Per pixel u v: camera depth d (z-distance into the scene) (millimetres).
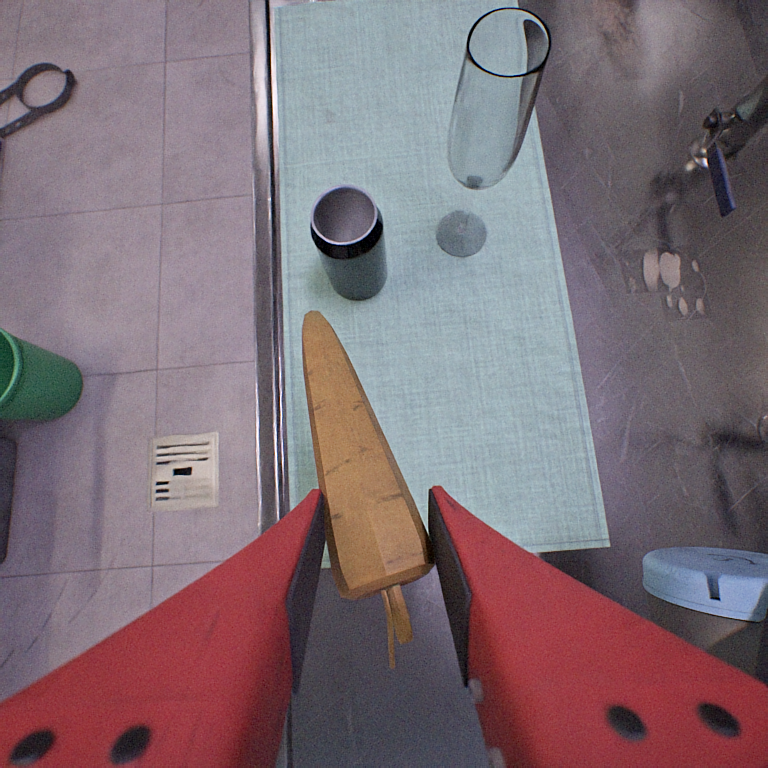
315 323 174
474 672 79
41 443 1270
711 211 453
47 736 51
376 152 486
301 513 118
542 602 76
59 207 1424
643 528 397
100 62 1531
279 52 519
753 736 51
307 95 505
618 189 463
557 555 397
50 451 1264
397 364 437
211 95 1480
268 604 77
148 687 59
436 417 424
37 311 1354
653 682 58
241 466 1227
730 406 414
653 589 250
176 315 1328
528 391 425
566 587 80
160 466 1238
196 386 1280
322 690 385
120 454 1252
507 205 465
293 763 376
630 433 414
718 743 50
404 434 423
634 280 443
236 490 1215
